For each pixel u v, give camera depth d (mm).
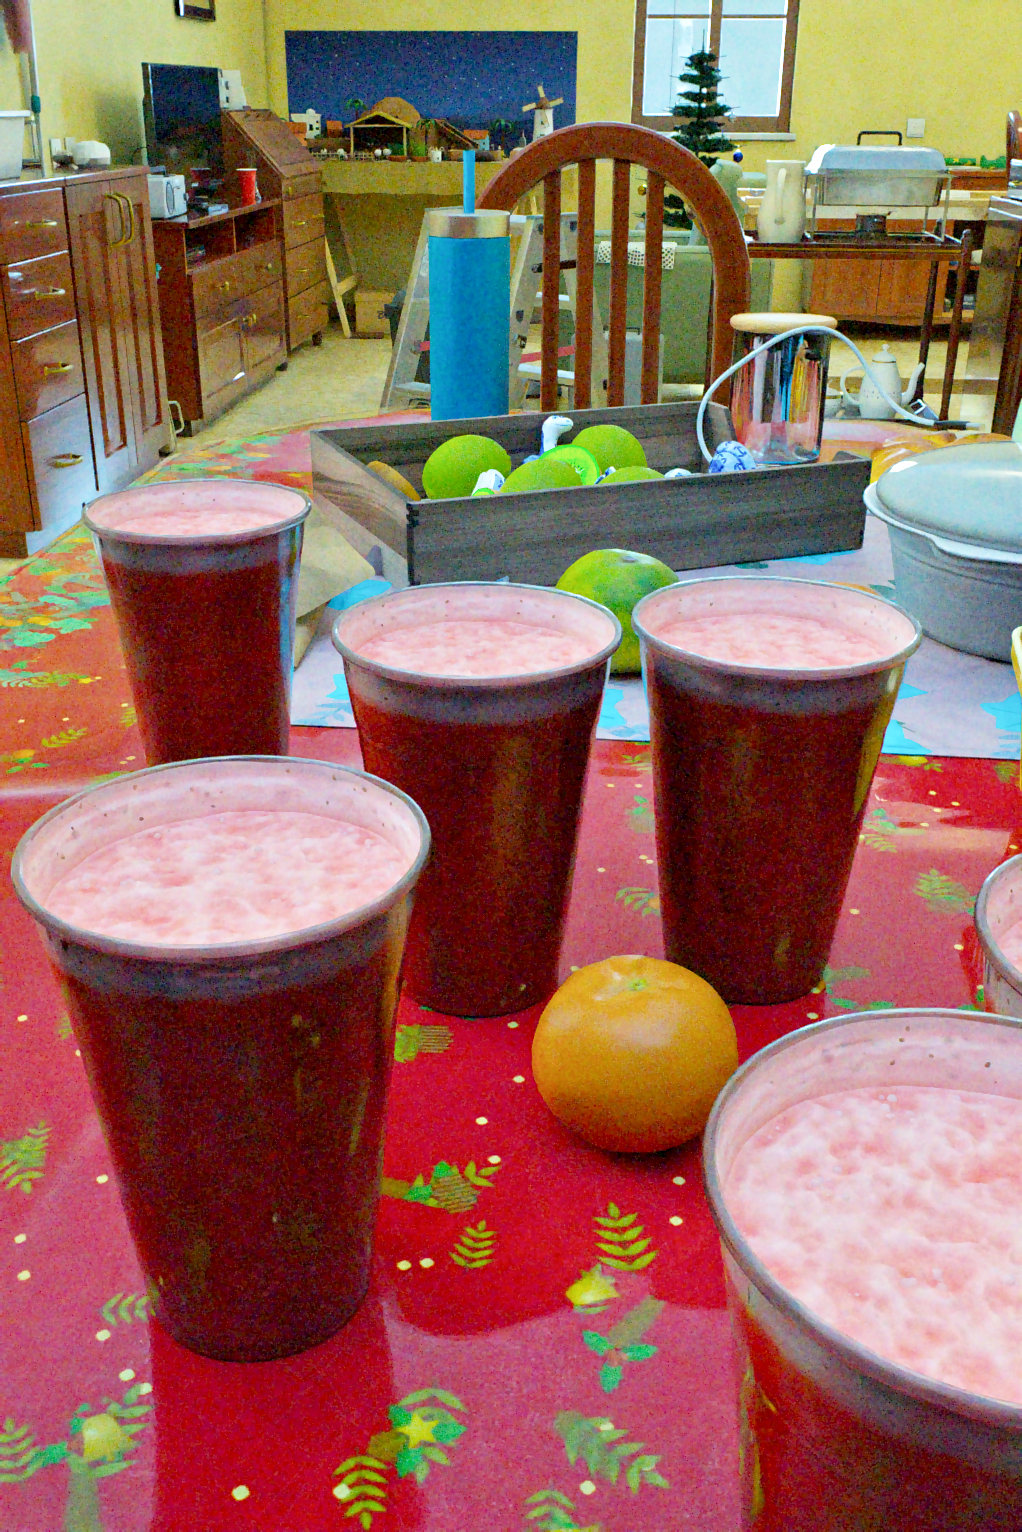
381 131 6938
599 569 794
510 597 525
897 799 676
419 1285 397
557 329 1574
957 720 760
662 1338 381
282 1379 367
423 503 905
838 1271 237
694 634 517
